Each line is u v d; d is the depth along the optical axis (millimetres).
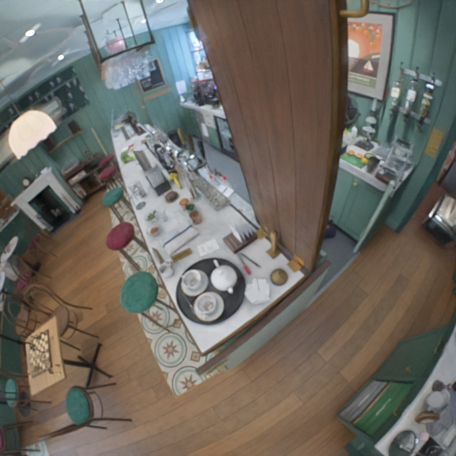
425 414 374
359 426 697
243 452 976
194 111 3578
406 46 802
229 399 1305
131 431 1092
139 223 1265
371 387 1036
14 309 1876
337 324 1573
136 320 1860
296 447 949
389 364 1081
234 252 984
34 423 884
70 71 2048
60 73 1939
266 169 611
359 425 706
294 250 868
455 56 529
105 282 2223
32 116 1296
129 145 2333
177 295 889
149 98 3413
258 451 970
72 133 2705
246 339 803
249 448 997
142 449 974
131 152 2144
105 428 1062
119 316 1904
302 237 711
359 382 1201
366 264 1881
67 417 1069
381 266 1828
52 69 1748
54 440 819
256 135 522
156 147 1742
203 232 1124
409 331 1342
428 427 360
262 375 1410
